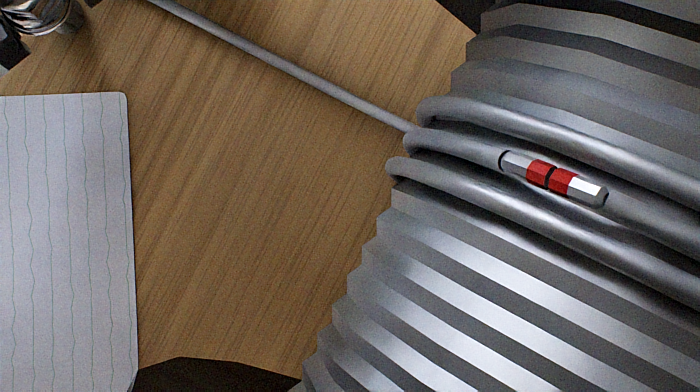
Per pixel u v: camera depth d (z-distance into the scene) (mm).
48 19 320
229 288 362
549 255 174
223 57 362
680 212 167
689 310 165
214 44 362
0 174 362
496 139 192
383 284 202
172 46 362
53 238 361
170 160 362
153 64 362
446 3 286
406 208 212
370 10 362
